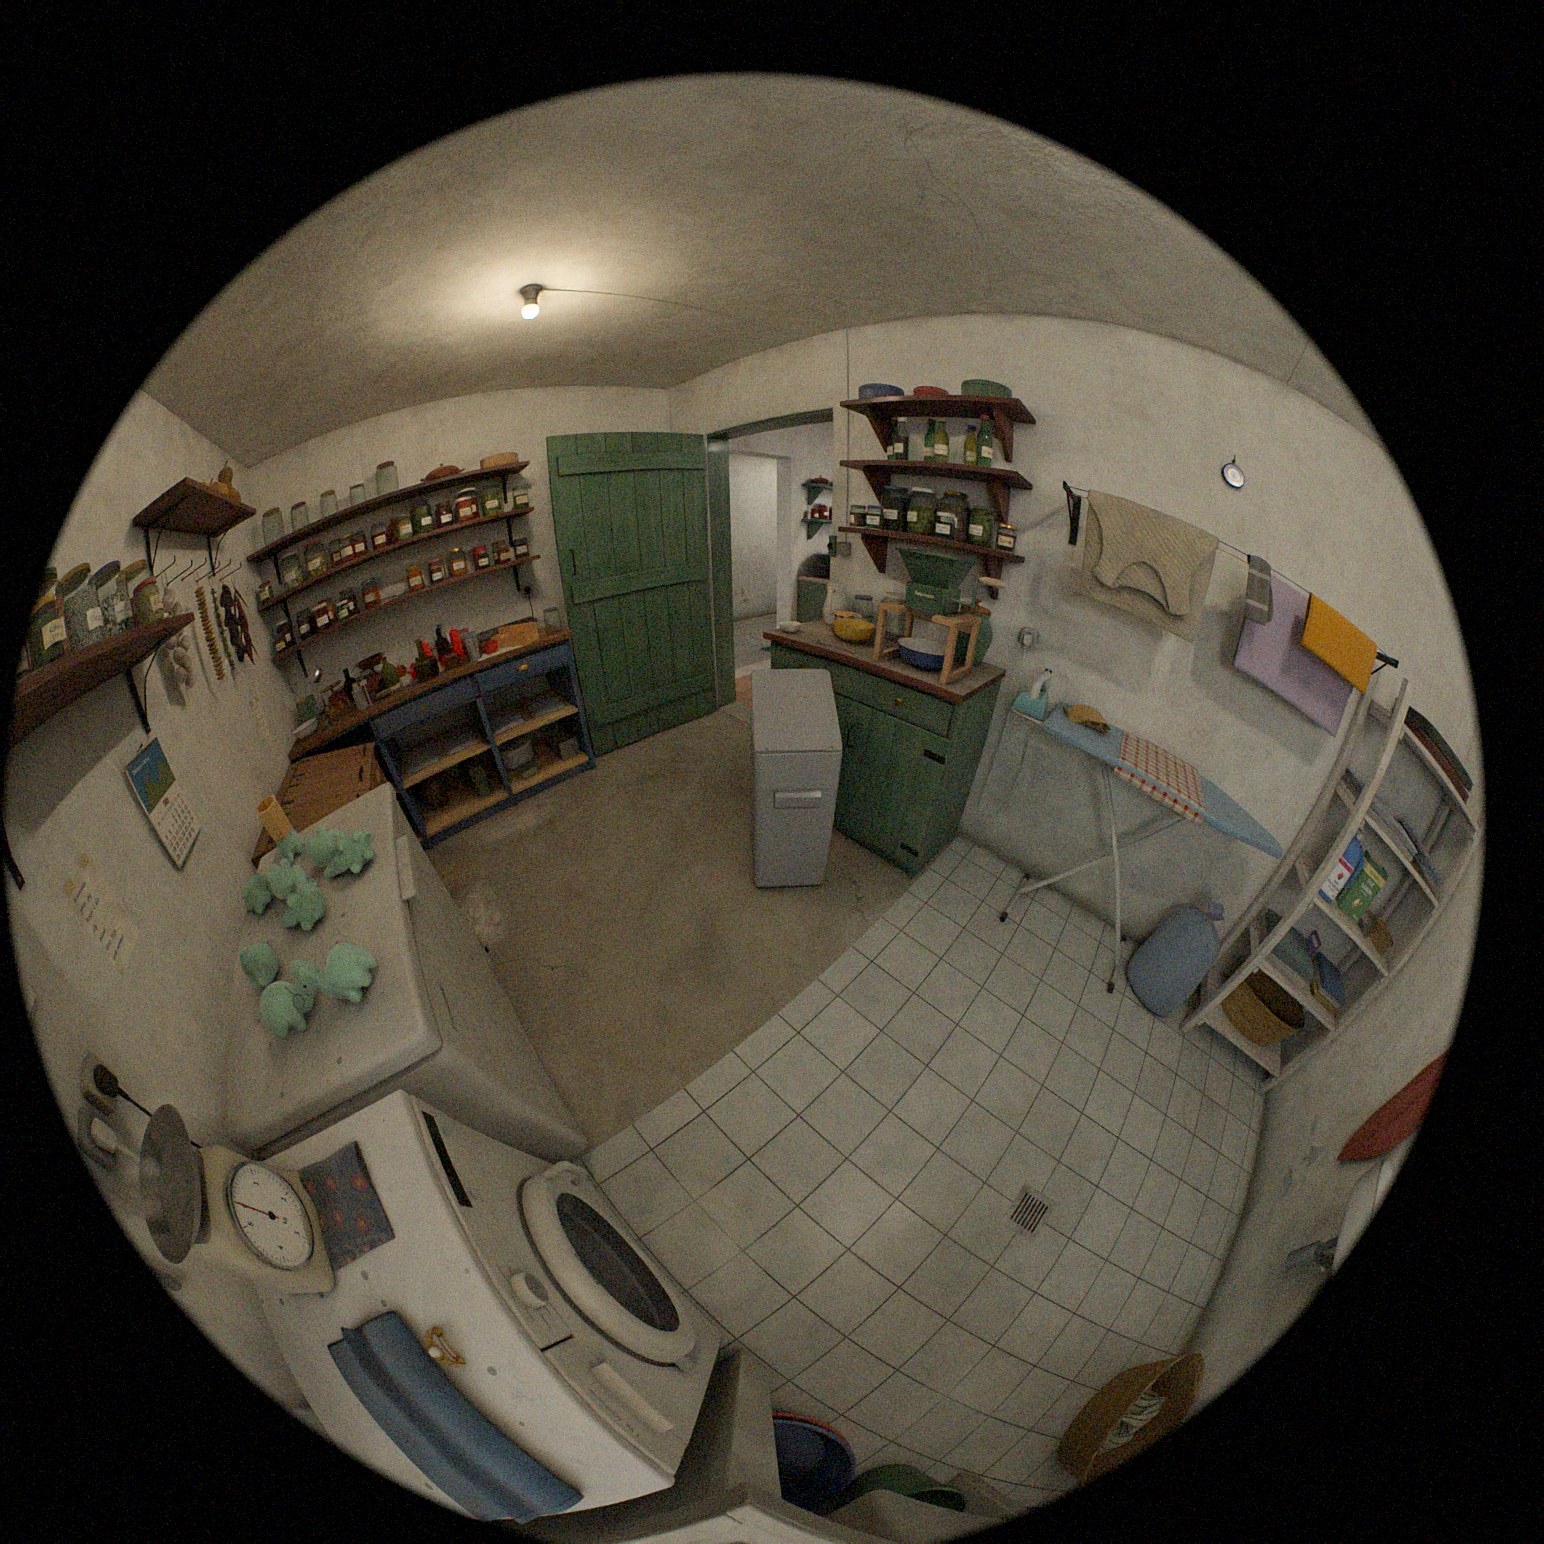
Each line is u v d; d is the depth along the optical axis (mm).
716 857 1958
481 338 734
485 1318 174
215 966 407
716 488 2248
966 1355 389
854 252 463
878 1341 495
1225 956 993
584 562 1990
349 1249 171
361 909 612
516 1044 985
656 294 749
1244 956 903
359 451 1016
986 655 1542
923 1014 1313
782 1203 867
